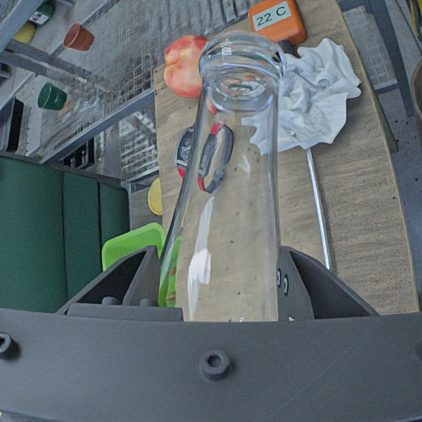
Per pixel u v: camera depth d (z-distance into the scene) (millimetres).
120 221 1018
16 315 59
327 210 395
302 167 418
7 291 678
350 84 354
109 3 961
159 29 778
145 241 825
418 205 953
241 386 50
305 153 417
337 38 402
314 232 401
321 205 383
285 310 113
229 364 53
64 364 52
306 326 58
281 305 121
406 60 994
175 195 533
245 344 56
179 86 466
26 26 2811
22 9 438
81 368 52
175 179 536
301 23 415
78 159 1533
